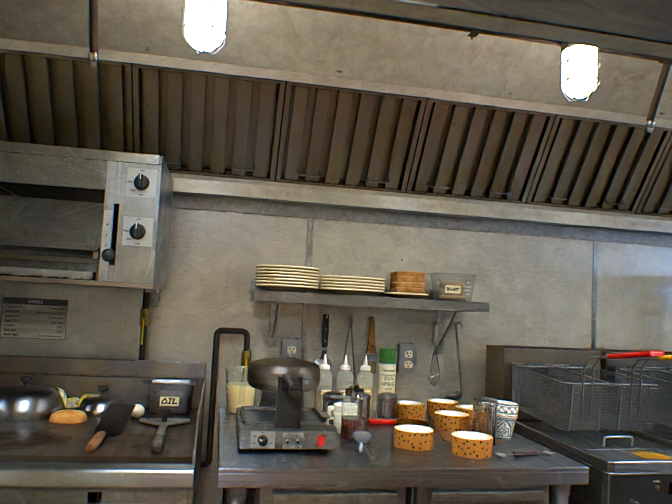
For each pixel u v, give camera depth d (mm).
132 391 2000
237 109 2046
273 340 2245
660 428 2140
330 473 1423
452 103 2125
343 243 2322
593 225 2449
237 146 2117
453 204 2337
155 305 2169
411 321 2354
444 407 2138
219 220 2237
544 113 2189
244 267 2244
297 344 2218
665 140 2311
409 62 1973
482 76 2038
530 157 2284
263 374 1641
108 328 2139
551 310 2472
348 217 2328
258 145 2124
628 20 1373
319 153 2169
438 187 2268
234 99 2062
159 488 1294
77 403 1865
